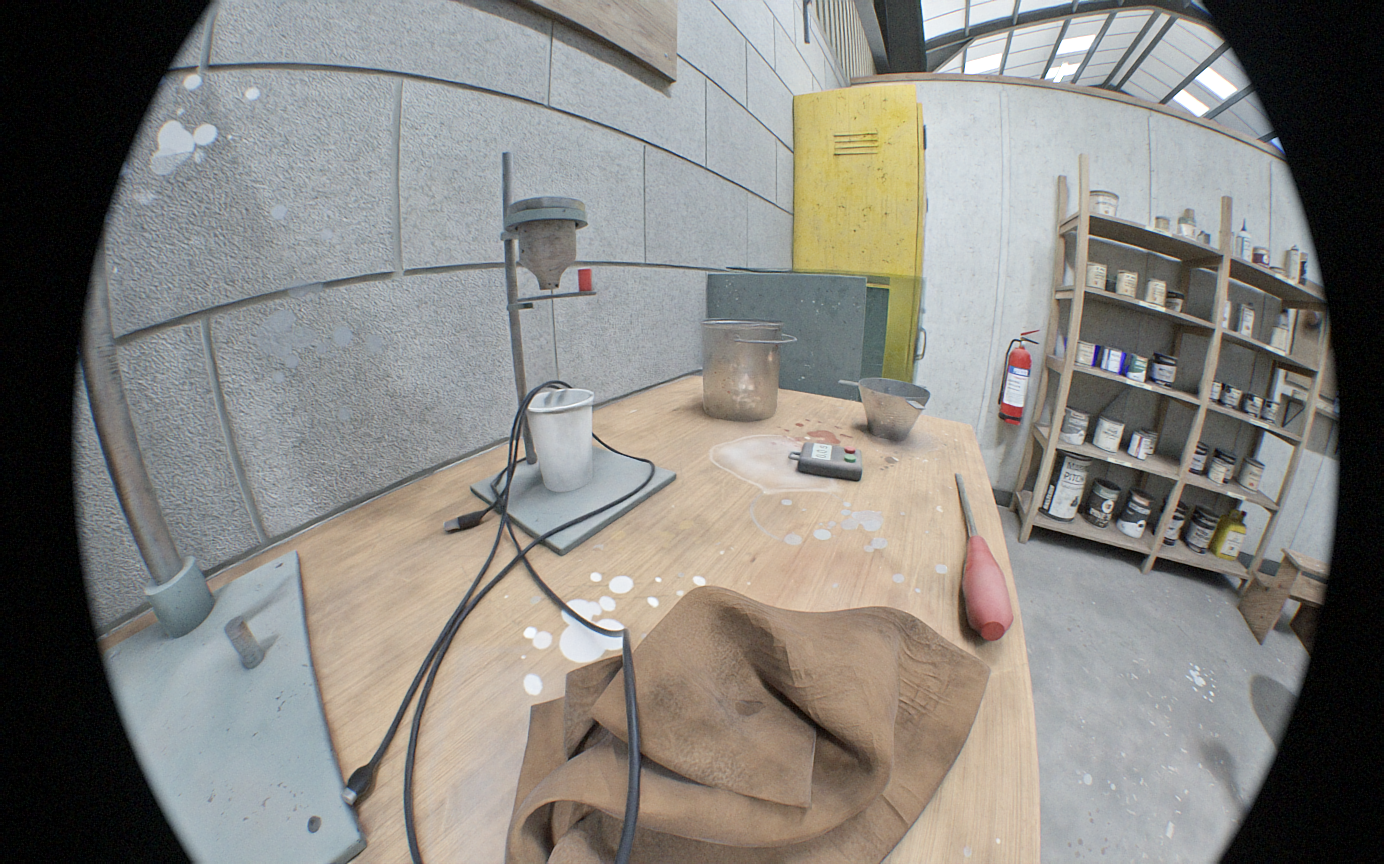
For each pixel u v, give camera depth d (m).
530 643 0.205
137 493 0.084
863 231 1.151
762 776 0.113
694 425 0.569
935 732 0.137
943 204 1.788
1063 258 1.432
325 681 0.144
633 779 0.092
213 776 0.057
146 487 0.093
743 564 0.281
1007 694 0.154
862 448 0.486
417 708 0.146
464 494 0.369
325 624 0.181
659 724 0.125
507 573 0.262
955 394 2.077
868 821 0.111
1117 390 1.451
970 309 1.887
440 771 0.123
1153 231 0.891
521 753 0.142
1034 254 1.569
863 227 1.147
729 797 0.105
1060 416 1.417
